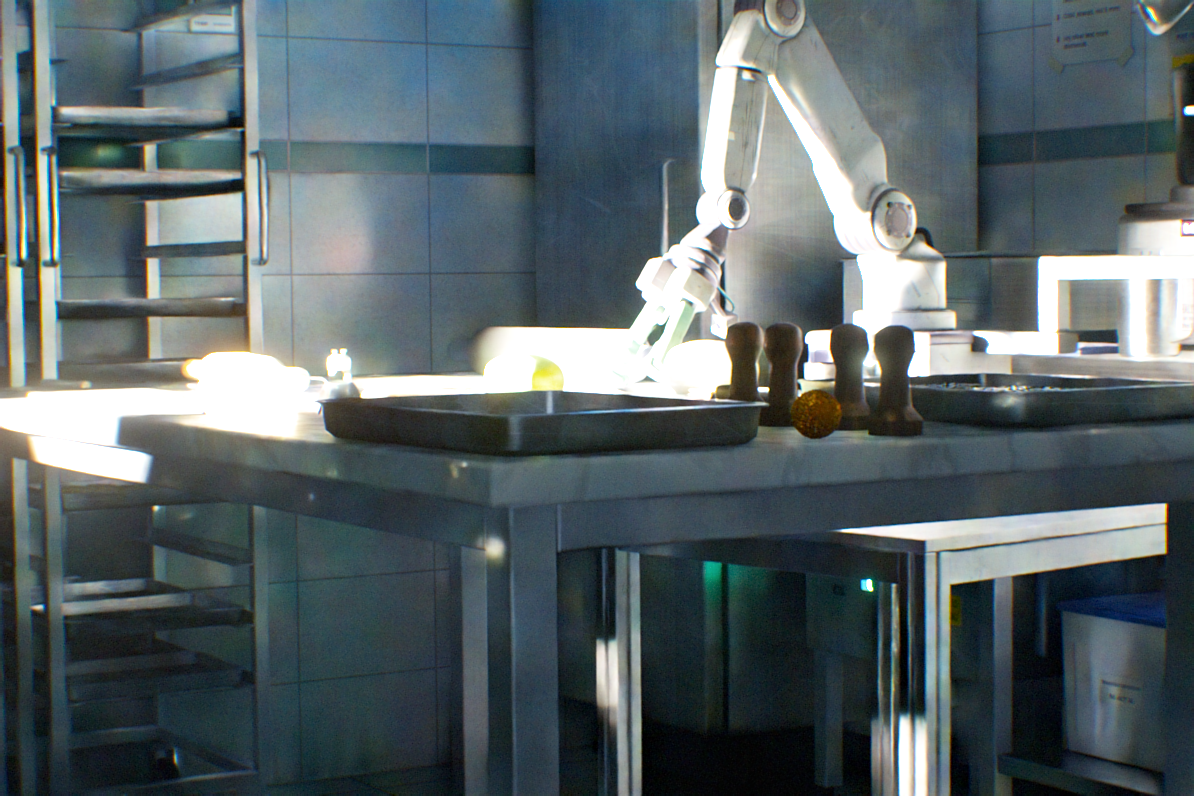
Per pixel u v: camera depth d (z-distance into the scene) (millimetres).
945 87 4528
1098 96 4309
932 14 4503
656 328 4395
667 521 1693
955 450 1788
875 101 4442
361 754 4657
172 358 4113
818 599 4262
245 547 4509
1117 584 3973
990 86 4567
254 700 3972
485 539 1660
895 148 4471
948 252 3975
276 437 1898
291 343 4540
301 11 4519
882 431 1809
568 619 4723
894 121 4467
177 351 4421
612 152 4505
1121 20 4244
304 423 2057
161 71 4226
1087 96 4334
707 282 2633
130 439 2191
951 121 4539
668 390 2591
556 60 4674
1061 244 4412
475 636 3140
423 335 4686
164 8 4376
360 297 4611
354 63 4581
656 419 1691
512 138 4769
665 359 2582
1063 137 4394
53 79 4241
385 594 4668
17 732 3764
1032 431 1845
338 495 1869
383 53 4612
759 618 4357
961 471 1792
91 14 4305
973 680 3895
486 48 4729
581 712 4916
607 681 2931
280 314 4525
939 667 2539
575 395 1972
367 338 4623
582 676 4684
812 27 2738
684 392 2477
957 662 3929
